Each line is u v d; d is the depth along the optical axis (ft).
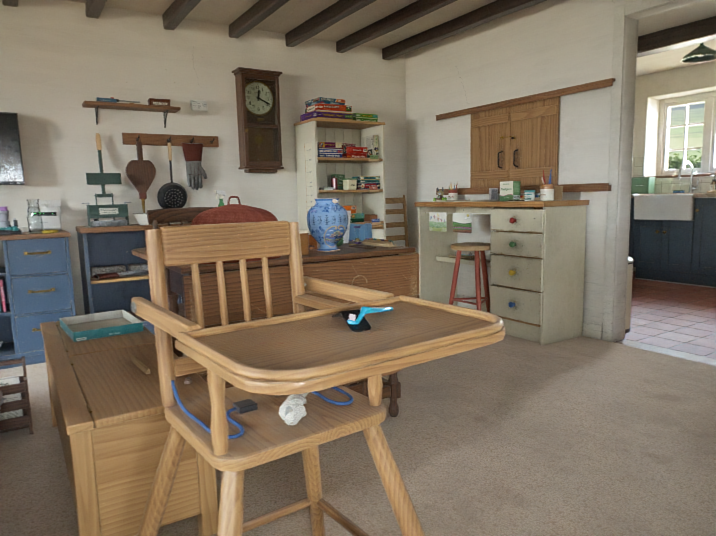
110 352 6.009
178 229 3.365
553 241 11.014
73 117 11.690
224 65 13.317
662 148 20.645
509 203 11.414
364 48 15.392
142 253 7.421
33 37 11.159
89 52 11.729
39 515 5.505
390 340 2.397
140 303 3.171
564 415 7.665
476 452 6.628
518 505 5.483
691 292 16.559
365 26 13.623
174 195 12.990
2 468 6.505
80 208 11.939
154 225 8.656
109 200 12.236
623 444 6.747
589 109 11.283
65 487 6.036
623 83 10.634
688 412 7.668
